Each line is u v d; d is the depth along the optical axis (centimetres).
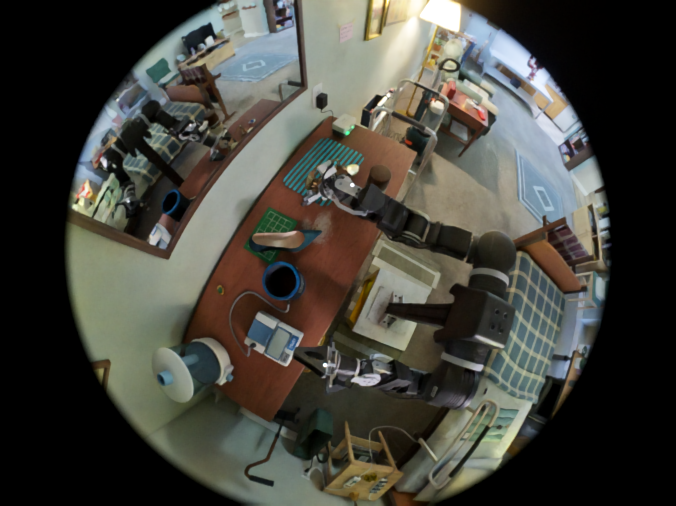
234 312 63.4
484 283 33.7
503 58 215.0
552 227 90.9
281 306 64.8
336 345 140.4
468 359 28.8
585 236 148.0
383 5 46.9
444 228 44.7
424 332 144.5
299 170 77.2
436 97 176.0
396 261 157.3
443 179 179.8
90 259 17.8
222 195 55.3
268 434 101.4
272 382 57.8
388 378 44.2
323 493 57.6
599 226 123.4
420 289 105.5
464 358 29.3
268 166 70.9
